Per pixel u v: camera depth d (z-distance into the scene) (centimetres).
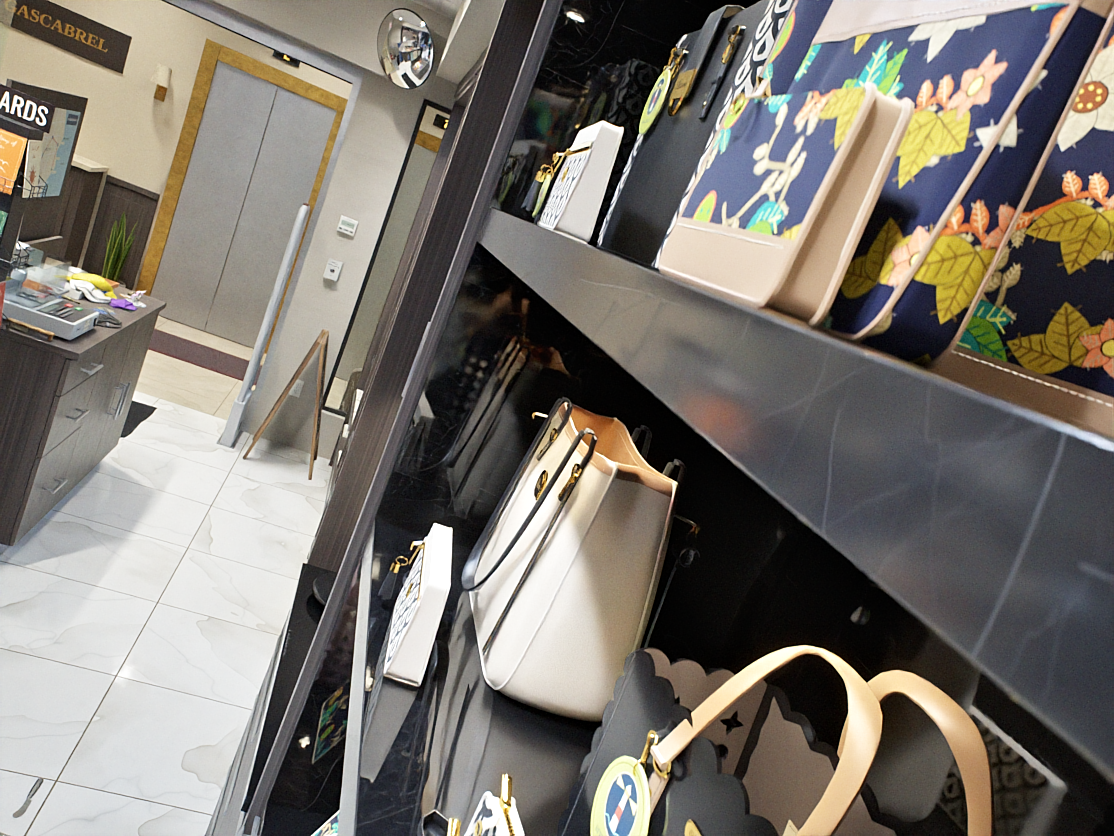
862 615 99.5
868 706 58.8
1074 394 55.3
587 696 110.7
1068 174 56.5
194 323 920.0
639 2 140.2
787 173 47.0
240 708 368.3
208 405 709.4
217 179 891.6
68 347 386.8
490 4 347.7
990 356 58.0
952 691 84.7
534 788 98.7
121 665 368.0
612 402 154.1
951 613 22.6
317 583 256.4
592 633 109.2
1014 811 75.2
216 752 339.5
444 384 150.4
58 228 842.2
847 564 104.7
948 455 24.5
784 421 33.1
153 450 585.4
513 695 112.0
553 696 110.4
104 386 458.6
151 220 894.9
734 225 50.2
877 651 95.5
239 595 451.4
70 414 413.7
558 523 115.3
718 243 51.2
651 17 140.8
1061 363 55.7
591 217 106.6
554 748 107.6
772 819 76.0
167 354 797.3
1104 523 19.5
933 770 84.0
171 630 402.5
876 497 26.7
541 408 153.1
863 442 28.2
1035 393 56.5
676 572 145.2
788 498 31.1
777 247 45.3
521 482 138.8
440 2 565.2
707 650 128.1
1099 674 18.6
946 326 46.3
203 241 903.1
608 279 62.3
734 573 127.9
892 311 45.7
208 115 878.1
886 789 88.5
